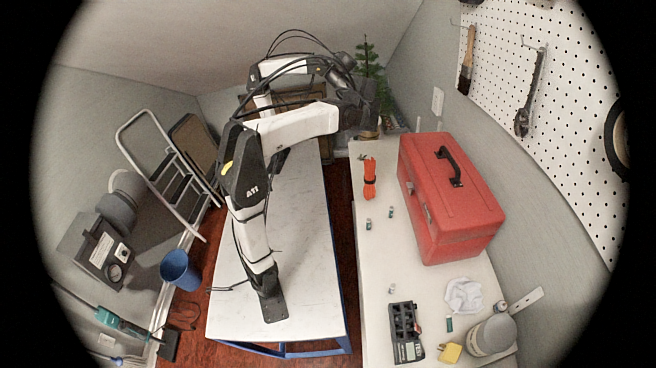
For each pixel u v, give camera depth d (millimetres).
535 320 293
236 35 996
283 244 682
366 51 967
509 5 296
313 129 412
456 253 521
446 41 688
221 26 867
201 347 1015
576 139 221
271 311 505
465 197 503
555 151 280
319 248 660
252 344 641
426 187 549
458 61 611
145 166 1287
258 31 1004
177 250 1363
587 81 170
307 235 701
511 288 420
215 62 1284
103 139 892
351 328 1124
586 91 178
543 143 313
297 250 661
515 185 442
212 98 1980
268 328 475
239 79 1749
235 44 1098
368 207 767
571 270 227
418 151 668
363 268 594
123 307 827
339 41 1259
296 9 850
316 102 448
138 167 1214
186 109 1808
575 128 220
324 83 1897
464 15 491
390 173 888
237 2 708
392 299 511
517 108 382
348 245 1593
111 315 594
